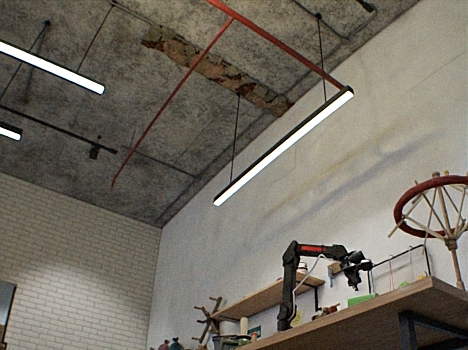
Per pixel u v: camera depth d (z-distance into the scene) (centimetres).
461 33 237.3
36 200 458.3
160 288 510.9
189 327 412.4
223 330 357.1
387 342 181.6
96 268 488.1
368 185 267.1
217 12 286.4
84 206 503.6
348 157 291.8
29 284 421.7
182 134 409.4
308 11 288.8
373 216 255.6
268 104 376.7
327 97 337.4
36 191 461.4
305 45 319.5
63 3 259.3
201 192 493.9
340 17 295.2
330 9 288.5
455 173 215.5
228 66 333.6
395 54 283.8
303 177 329.0
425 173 232.2
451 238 158.1
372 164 269.9
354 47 321.9
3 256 409.0
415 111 252.1
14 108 348.6
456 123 223.6
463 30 236.5
